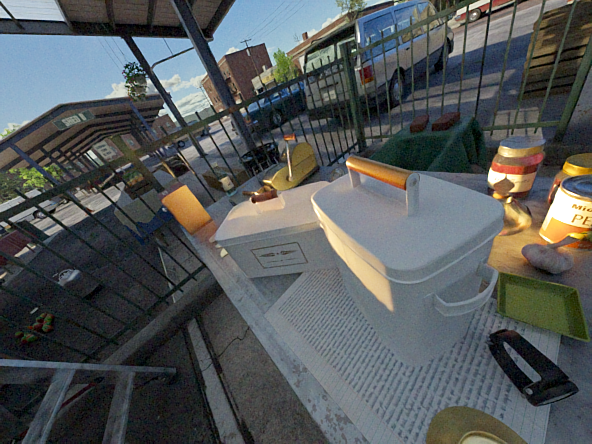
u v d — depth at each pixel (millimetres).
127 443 823
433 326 234
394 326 247
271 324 442
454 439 220
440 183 231
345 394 304
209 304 1623
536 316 290
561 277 319
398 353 298
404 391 283
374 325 339
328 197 298
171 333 1494
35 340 2111
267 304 488
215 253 760
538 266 327
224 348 1268
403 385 288
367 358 330
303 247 470
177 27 7469
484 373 268
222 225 555
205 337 1385
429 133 1399
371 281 231
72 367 890
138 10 6128
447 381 275
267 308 479
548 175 1405
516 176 432
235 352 1220
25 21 5411
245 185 1262
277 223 457
